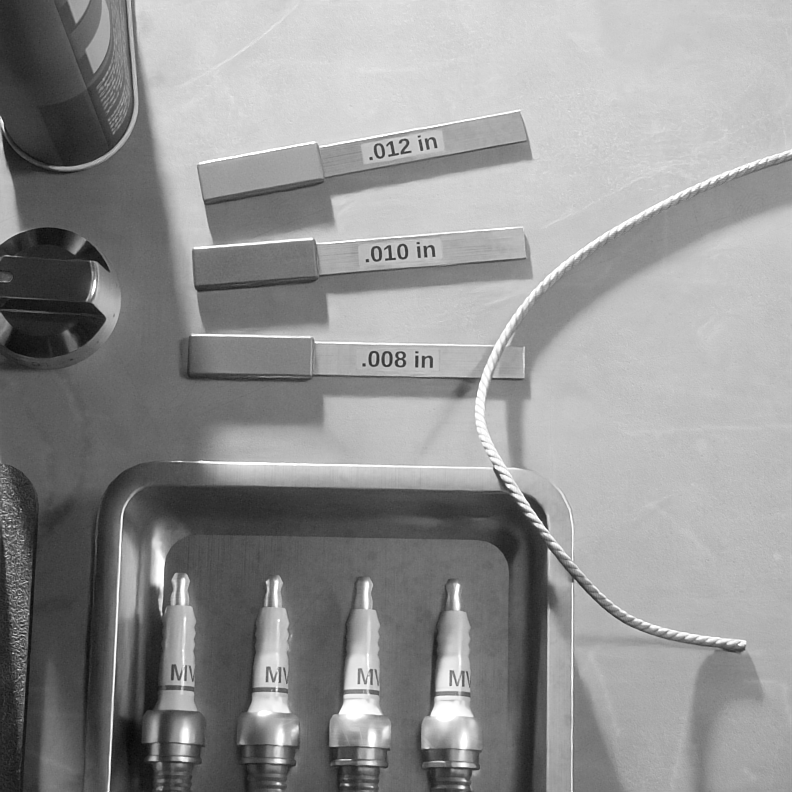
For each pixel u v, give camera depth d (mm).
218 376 827
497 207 844
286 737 779
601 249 840
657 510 818
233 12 862
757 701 803
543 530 779
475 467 792
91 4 743
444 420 826
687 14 861
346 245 839
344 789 778
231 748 796
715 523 817
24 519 812
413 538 812
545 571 787
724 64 856
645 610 810
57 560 815
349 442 824
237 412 827
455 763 775
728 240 841
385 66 857
